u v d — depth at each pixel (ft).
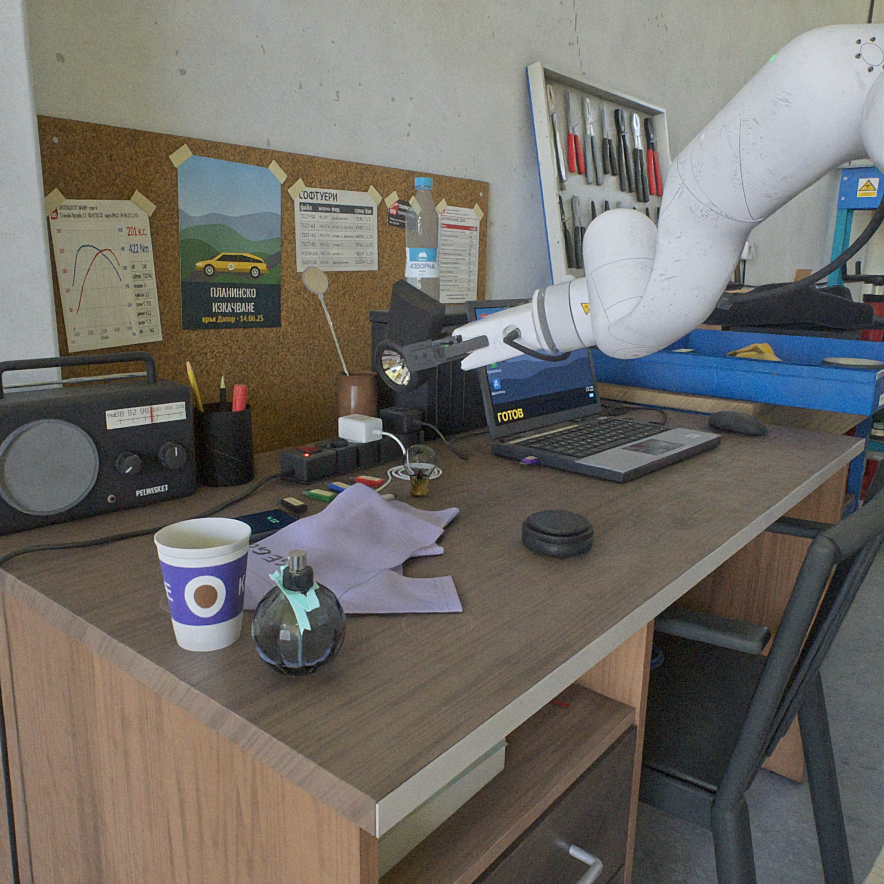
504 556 2.742
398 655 2.044
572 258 6.382
